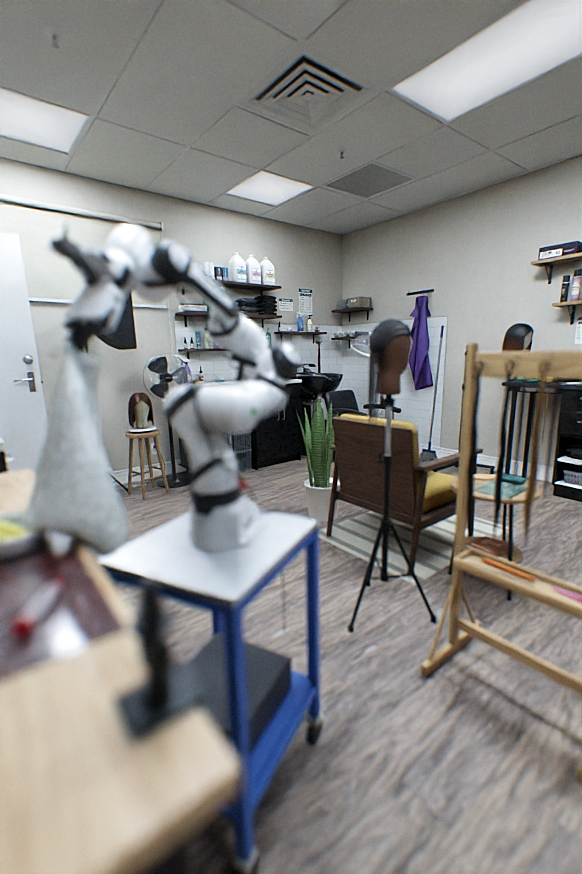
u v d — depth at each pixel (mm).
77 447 843
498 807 1106
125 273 954
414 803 1116
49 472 831
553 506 3138
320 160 3146
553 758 1232
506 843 1028
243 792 883
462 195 3945
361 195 3887
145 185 3557
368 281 4944
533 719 1358
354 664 1600
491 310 3885
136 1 1733
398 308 4672
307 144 2903
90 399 951
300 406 4483
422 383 4531
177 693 470
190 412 946
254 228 4383
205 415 926
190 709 455
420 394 4611
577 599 1291
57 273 3332
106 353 3662
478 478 2136
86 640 571
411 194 3875
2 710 467
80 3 1742
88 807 365
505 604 1956
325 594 2060
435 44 2006
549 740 1287
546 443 3685
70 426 840
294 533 1073
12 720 453
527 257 3591
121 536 901
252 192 3734
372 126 2697
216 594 810
